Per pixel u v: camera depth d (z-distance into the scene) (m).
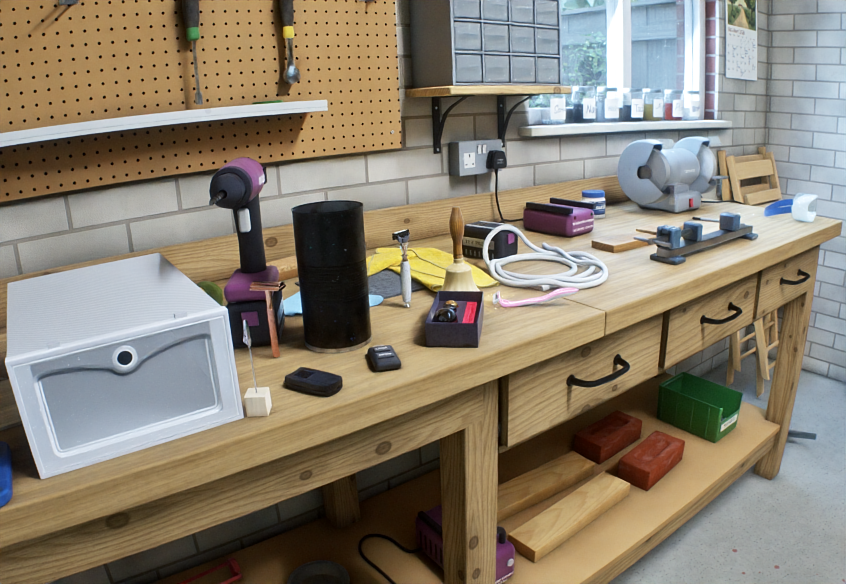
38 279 0.775
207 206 1.224
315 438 0.697
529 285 1.091
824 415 2.231
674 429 1.856
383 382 0.758
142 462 0.588
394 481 1.701
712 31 2.201
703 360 2.646
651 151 1.677
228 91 1.171
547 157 1.763
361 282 0.849
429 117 1.493
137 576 1.297
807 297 1.675
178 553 1.350
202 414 0.650
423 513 1.367
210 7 1.105
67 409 0.688
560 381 0.995
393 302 1.058
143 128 1.091
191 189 1.196
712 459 1.675
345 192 1.407
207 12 1.105
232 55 1.157
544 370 0.964
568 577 1.283
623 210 1.814
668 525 1.482
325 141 1.323
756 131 2.516
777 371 1.792
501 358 0.848
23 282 0.764
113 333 0.574
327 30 1.261
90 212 1.087
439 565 1.335
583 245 1.400
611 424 1.815
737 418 1.815
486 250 1.239
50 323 0.608
